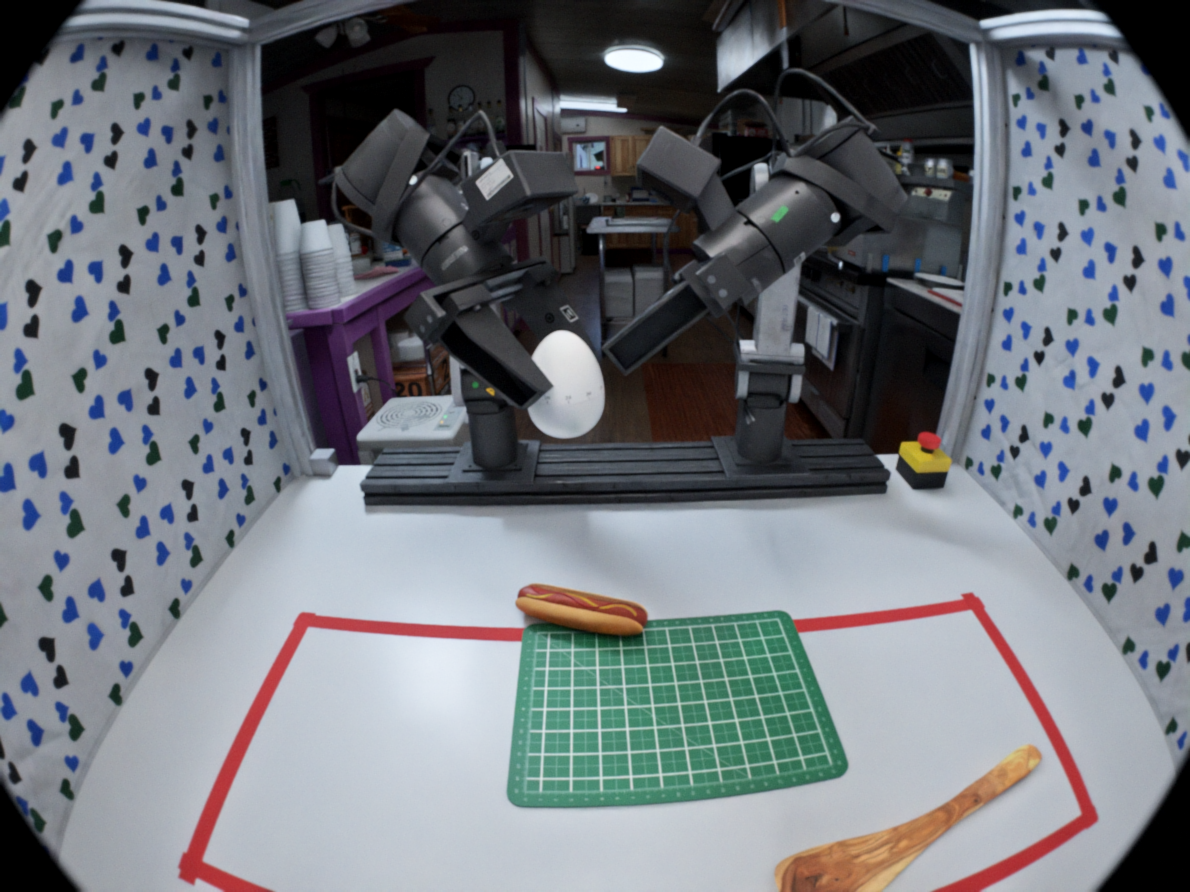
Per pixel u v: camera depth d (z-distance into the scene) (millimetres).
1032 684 416
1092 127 376
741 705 463
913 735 404
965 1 1242
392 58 3530
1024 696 406
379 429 1574
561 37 3913
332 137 4004
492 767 417
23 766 206
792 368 706
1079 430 531
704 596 608
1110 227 409
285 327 791
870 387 2007
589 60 4758
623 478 776
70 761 292
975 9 1250
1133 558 410
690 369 3529
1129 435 429
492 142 308
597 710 469
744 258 326
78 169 334
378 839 344
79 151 325
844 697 459
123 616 449
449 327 333
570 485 775
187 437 600
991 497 743
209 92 534
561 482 774
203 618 561
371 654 533
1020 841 264
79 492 400
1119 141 331
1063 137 447
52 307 345
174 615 544
